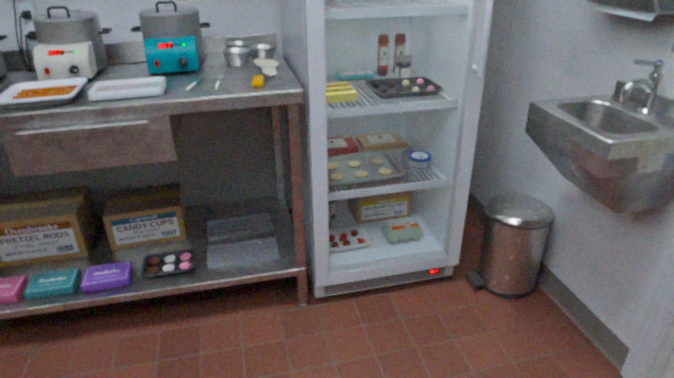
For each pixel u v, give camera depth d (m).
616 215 1.540
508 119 2.092
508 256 1.830
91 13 1.646
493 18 2.108
